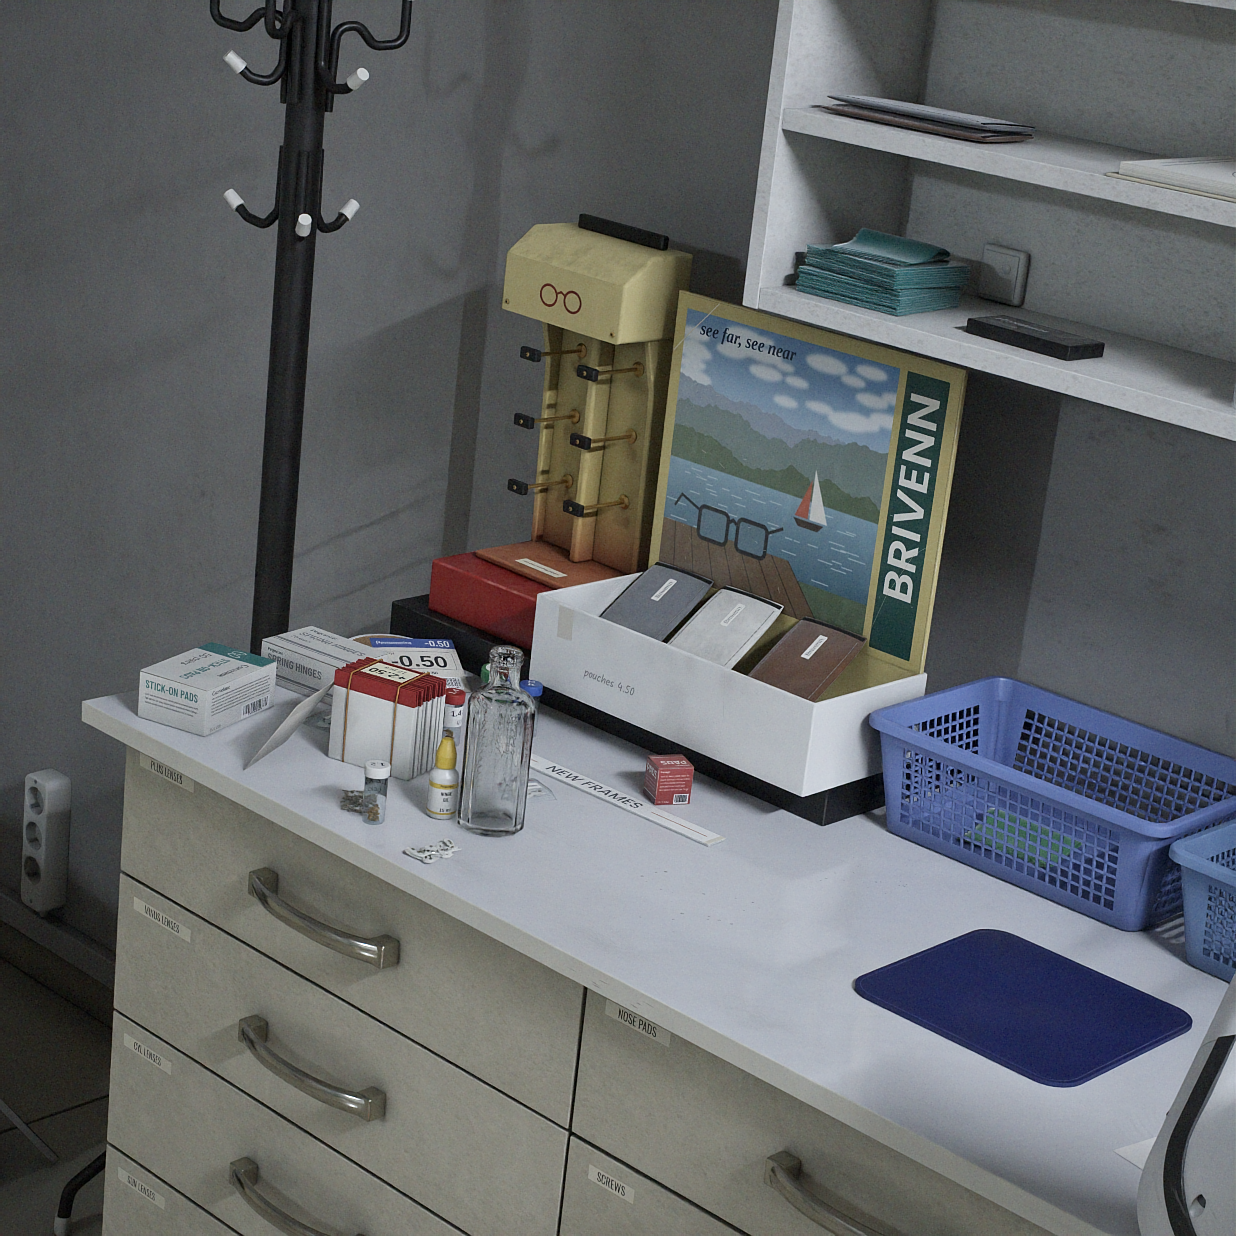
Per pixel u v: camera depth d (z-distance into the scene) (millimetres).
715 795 2354
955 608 2482
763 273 2326
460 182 2861
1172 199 2029
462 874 2129
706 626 2448
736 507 2464
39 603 3558
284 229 2631
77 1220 3120
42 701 3589
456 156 2859
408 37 2630
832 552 2391
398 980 2195
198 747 2333
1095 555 2364
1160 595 2323
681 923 2082
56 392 3453
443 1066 2171
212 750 2329
